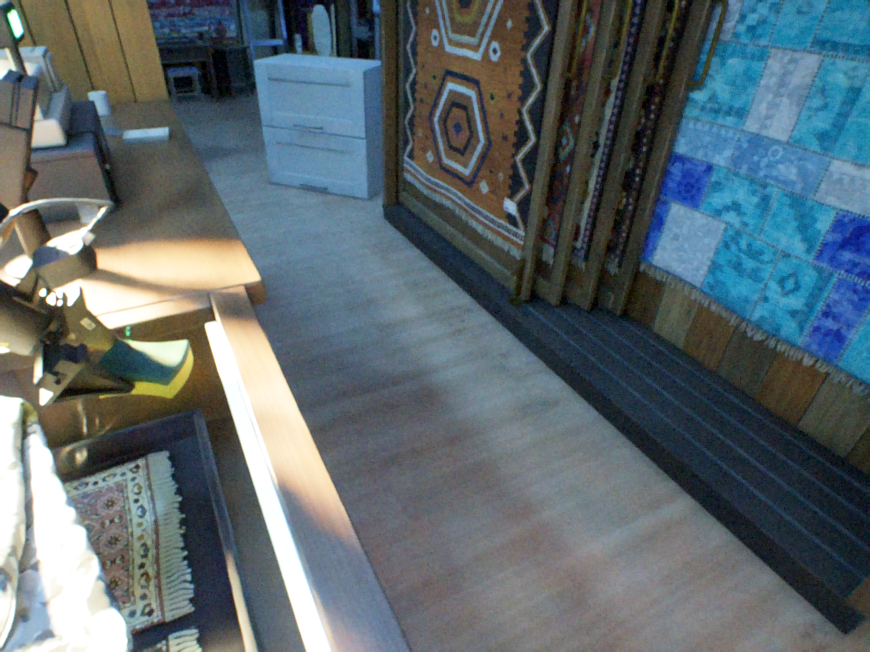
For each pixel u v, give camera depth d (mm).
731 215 1657
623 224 1984
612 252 2072
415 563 1372
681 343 1978
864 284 1377
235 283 753
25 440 492
